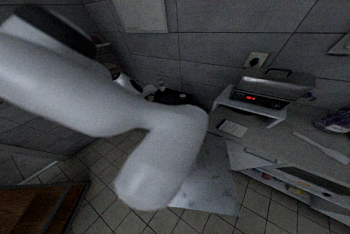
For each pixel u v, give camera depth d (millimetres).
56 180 1208
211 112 724
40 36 158
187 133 179
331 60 461
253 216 914
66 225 937
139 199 121
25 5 148
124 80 544
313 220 878
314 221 873
